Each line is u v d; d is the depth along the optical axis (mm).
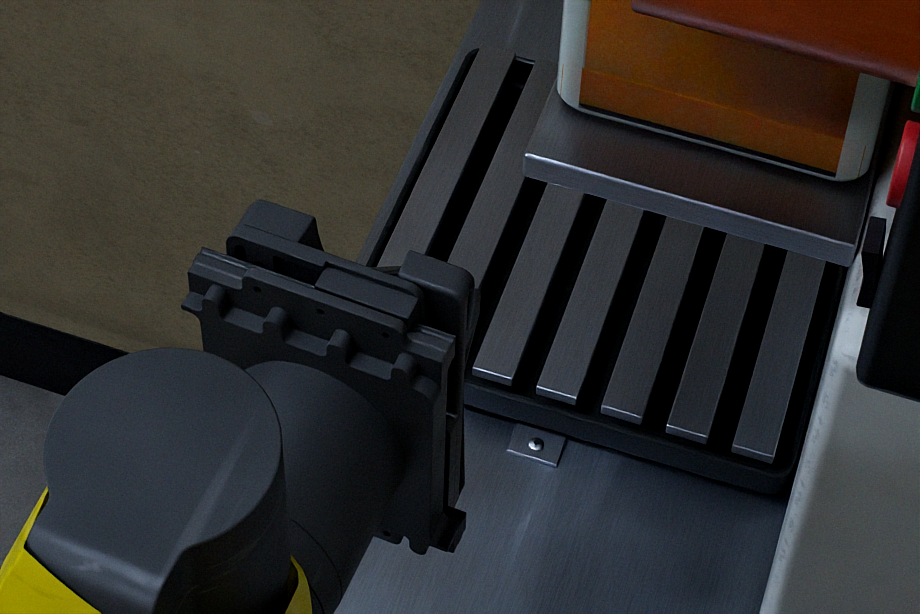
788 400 1048
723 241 1156
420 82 1560
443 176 1146
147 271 1868
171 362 453
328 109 1619
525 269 1101
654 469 1052
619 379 1053
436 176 1146
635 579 1007
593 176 838
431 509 563
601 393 1080
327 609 516
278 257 535
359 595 995
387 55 1550
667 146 849
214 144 1700
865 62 693
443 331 539
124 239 1844
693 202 829
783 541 886
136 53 1648
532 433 1062
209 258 540
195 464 435
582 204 1171
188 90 1660
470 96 1190
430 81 1555
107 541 421
